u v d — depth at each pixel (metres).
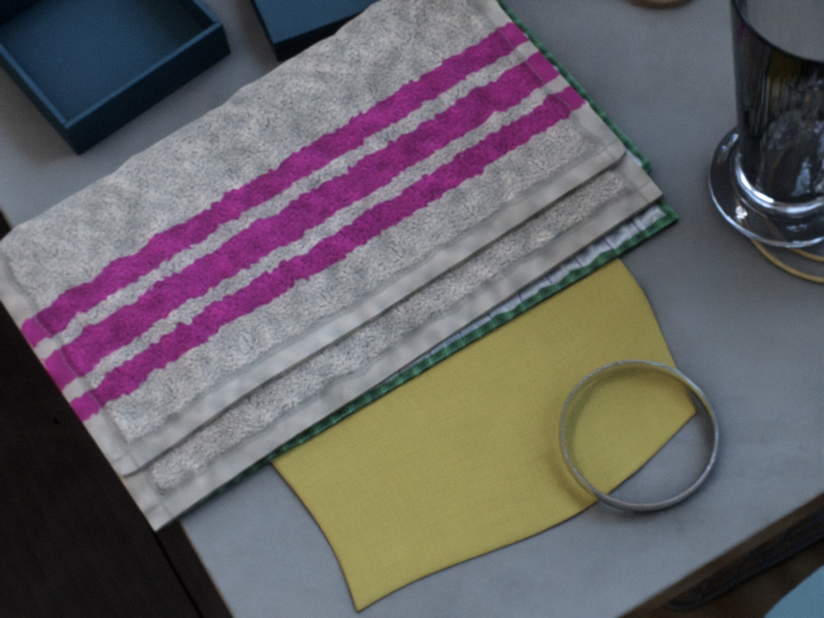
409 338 0.759
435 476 0.739
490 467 0.739
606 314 0.767
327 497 0.737
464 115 0.803
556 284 0.773
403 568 0.721
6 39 0.852
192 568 1.528
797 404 0.744
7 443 1.593
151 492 0.734
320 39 0.837
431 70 0.816
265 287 0.767
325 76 0.815
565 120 0.799
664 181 0.798
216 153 0.801
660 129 0.810
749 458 0.734
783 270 0.773
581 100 0.804
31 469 1.580
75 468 1.578
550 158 0.791
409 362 0.756
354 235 0.778
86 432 1.593
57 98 0.835
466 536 0.725
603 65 0.828
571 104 0.803
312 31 0.829
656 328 0.763
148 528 1.547
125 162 0.807
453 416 0.750
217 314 0.761
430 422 0.750
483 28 0.825
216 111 0.809
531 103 0.805
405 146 0.798
